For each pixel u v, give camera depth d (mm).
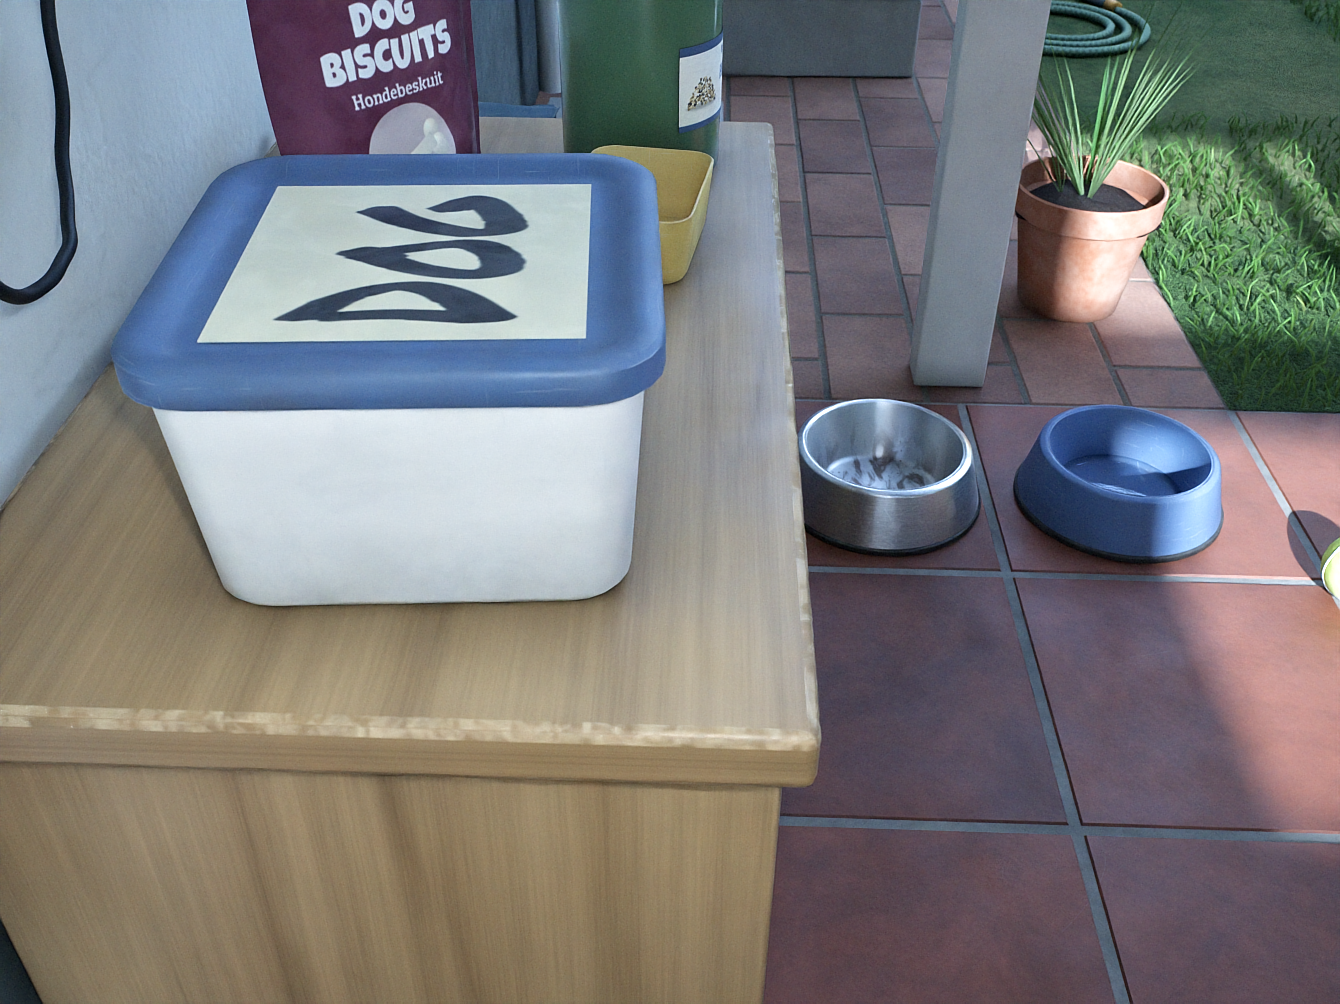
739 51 2300
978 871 939
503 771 449
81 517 529
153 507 535
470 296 459
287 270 474
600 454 443
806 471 1249
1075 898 921
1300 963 880
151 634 473
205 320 444
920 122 2153
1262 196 1901
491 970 555
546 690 452
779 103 2219
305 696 449
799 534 526
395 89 650
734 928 531
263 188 535
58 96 564
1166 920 907
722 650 469
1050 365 1519
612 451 445
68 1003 581
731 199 790
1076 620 1159
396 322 443
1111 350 1549
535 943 542
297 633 474
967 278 1394
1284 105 2233
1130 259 1550
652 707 446
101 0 654
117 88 674
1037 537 1256
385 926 538
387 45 640
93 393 606
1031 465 1286
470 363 415
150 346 422
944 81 2317
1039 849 956
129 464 560
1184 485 1291
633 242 487
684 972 551
